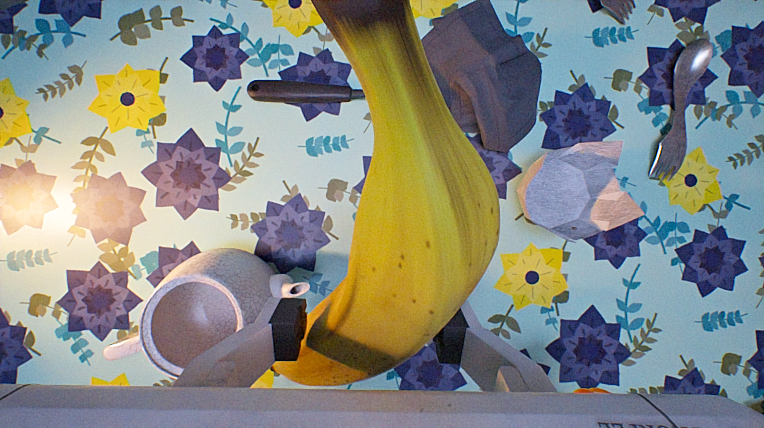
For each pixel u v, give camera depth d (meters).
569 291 0.328
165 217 0.320
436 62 0.324
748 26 0.333
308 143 0.323
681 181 0.331
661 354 0.330
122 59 0.319
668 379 0.330
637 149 0.330
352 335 0.088
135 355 0.318
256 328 0.092
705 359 0.331
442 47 0.320
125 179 0.319
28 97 0.317
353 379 0.106
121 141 0.319
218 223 0.321
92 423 0.055
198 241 0.320
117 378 0.318
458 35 0.314
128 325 0.318
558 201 0.328
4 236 0.316
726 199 0.332
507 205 0.327
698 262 0.331
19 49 0.317
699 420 0.060
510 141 0.321
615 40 0.330
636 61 0.331
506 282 0.327
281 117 0.323
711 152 0.332
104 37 0.319
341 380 0.110
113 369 0.318
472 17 0.326
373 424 0.057
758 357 0.332
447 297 0.056
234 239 0.321
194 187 0.320
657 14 0.331
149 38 0.320
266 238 0.322
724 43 0.333
